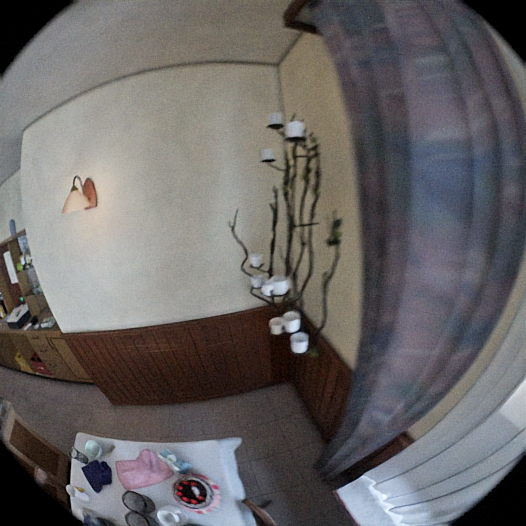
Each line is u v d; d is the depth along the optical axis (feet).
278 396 5.243
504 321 0.607
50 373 3.759
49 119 1.630
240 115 3.170
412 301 0.909
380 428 1.188
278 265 4.403
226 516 0.882
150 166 2.999
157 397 4.567
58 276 2.835
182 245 3.651
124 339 3.749
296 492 2.228
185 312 4.088
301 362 4.666
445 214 0.669
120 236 3.191
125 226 3.174
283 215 4.078
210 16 1.222
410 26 0.291
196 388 4.833
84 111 2.031
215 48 2.119
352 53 0.773
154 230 3.391
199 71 2.582
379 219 1.119
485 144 0.365
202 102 2.870
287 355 5.358
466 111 0.391
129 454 1.533
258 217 3.937
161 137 2.881
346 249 2.490
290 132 1.913
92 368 3.637
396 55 0.544
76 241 2.851
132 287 3.554
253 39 1.985
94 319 3.416
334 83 1.790
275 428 4.159
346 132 1.949
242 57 2.553
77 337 3.254
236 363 4.904
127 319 3.701
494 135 0.288
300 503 1.900
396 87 0.671
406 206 0.926
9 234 2.911
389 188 0.937
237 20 1.422
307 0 0.629
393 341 1.107
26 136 1.396
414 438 1.209
